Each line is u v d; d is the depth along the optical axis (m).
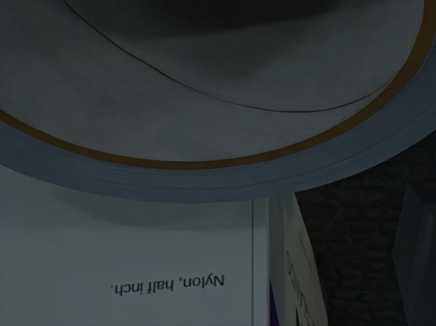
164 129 0.219
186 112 0.222
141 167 0.218
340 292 0.352
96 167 0.218
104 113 0.218
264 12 0.232
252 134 0.216
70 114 0.214
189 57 0.229
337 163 0.216
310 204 0.311
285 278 0.273
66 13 0.226
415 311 0.119
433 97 0.198
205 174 0.219
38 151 0.214
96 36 0.227
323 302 0.340
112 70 0.225
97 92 0.220
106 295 0.257
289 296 0.276
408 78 0.194
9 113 0.204
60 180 0.222
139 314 0.252
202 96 0.224
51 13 0.223
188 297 0.251
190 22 0.235
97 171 0.219
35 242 0.270
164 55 0.229
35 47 0.216
